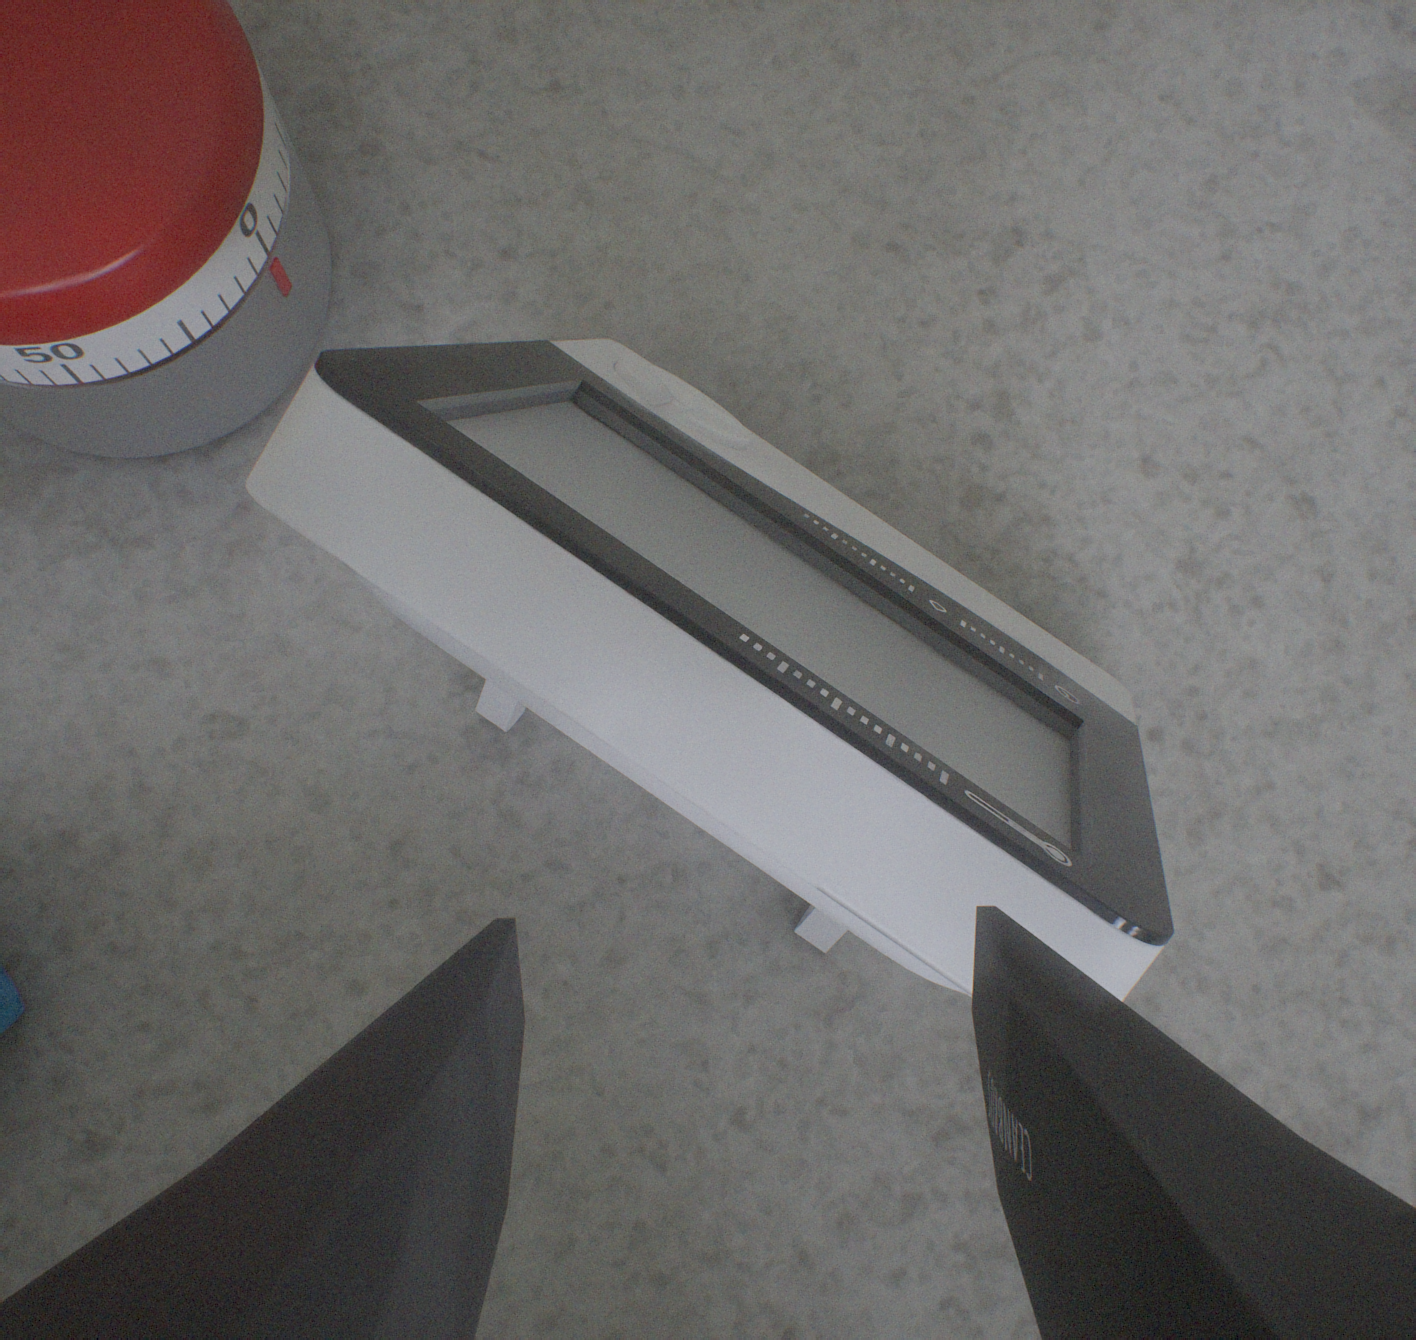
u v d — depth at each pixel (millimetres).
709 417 228
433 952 240
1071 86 269
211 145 197
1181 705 253
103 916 238
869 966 244
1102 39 271
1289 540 259
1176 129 269
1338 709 255
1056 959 113
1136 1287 89
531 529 147
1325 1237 79
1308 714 254
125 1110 234
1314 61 273
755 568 189
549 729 247
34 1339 74
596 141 263
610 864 244
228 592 247
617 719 149
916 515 256
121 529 248
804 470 246
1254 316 265
